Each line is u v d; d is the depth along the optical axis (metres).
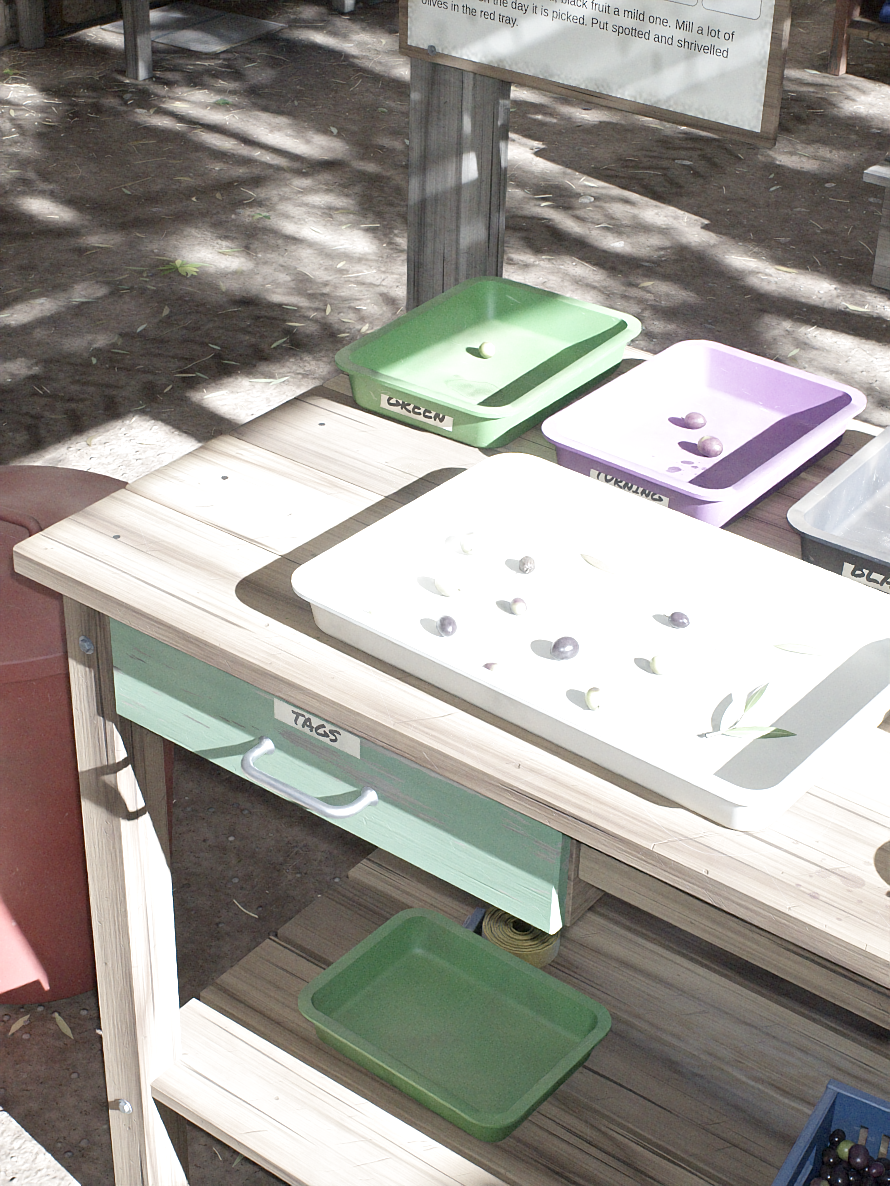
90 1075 2.363
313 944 2.211
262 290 4.340
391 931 2.159
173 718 1.715
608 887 1.499
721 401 1.989
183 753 2.906
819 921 1.334
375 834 1.611
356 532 1.758
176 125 5.243
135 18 5.455
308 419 1.940
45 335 4.115
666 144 5.219
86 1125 2.296
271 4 6.238
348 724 1.544
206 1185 2.223
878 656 1.603
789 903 1.349
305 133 5.217
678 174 5.029
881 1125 1.875
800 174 5.053
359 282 4.394
